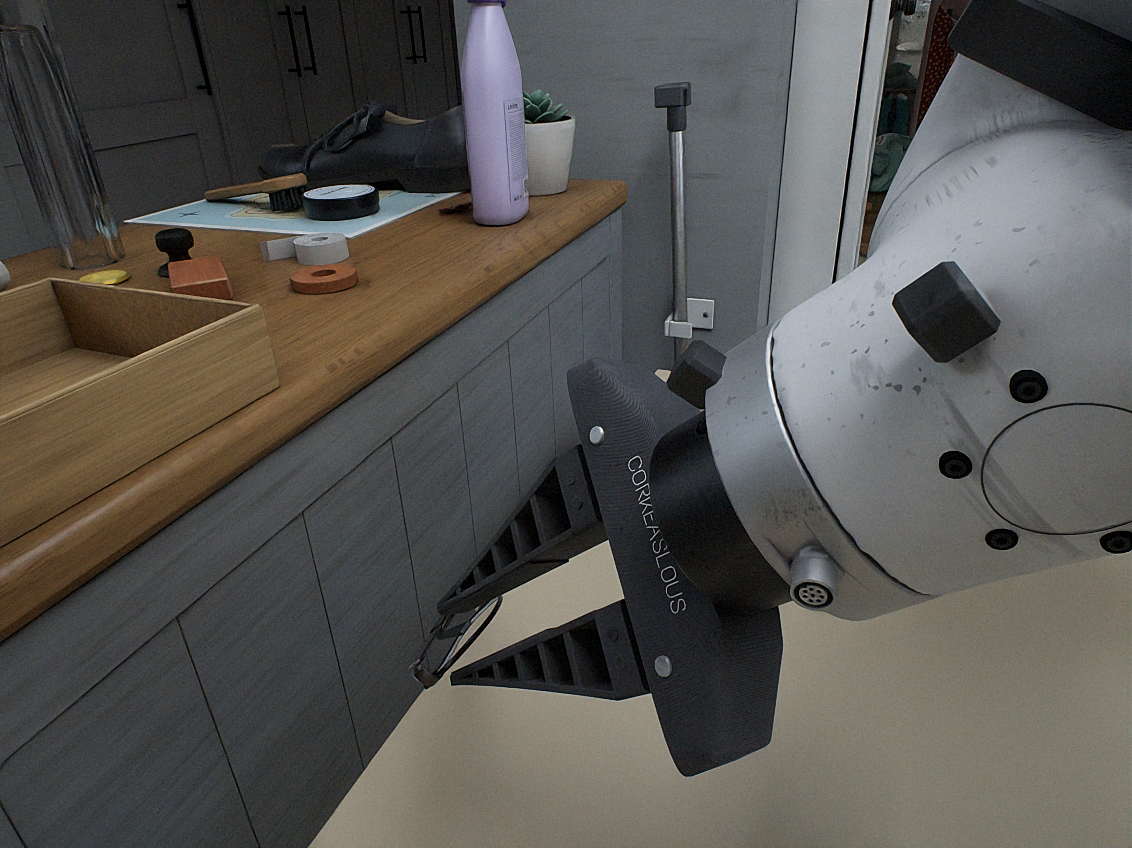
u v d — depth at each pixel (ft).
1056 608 1.462
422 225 2.374
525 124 2.561
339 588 1.560
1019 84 0.570
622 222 3.234
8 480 0.929
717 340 3.315
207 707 1.265
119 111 6.307
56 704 0.997
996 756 1.180
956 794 1.125
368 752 1.758
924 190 0.578
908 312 0.426
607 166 3.150
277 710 1.430
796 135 3.165
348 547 1.569
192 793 1.255
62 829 1.037
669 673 0.679
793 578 0.536
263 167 3.055
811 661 1.366
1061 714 1.245
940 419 0.458
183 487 1.124
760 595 0.638
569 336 2.609
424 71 10.285
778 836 1.078
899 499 0.489
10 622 0.910
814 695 1.297
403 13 9.568
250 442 1.239
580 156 3.173
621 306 3.108
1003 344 0.427
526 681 0.861
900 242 0.537
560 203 2.587
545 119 2.611
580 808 1.127
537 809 1.128
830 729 1.235
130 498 1.048
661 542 0.700
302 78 8.146
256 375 1.273
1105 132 0.476
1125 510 0.441
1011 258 0.430
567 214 2.442
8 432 0.920
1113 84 0.518
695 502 0.627
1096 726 1.222
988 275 0.437
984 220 0.466
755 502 0.551
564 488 0.830
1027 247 0.425
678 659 0.675
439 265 1.970
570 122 2.628
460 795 1.153
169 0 6.590
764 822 1.097
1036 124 0.558
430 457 1.833
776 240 3.386
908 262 0.501
